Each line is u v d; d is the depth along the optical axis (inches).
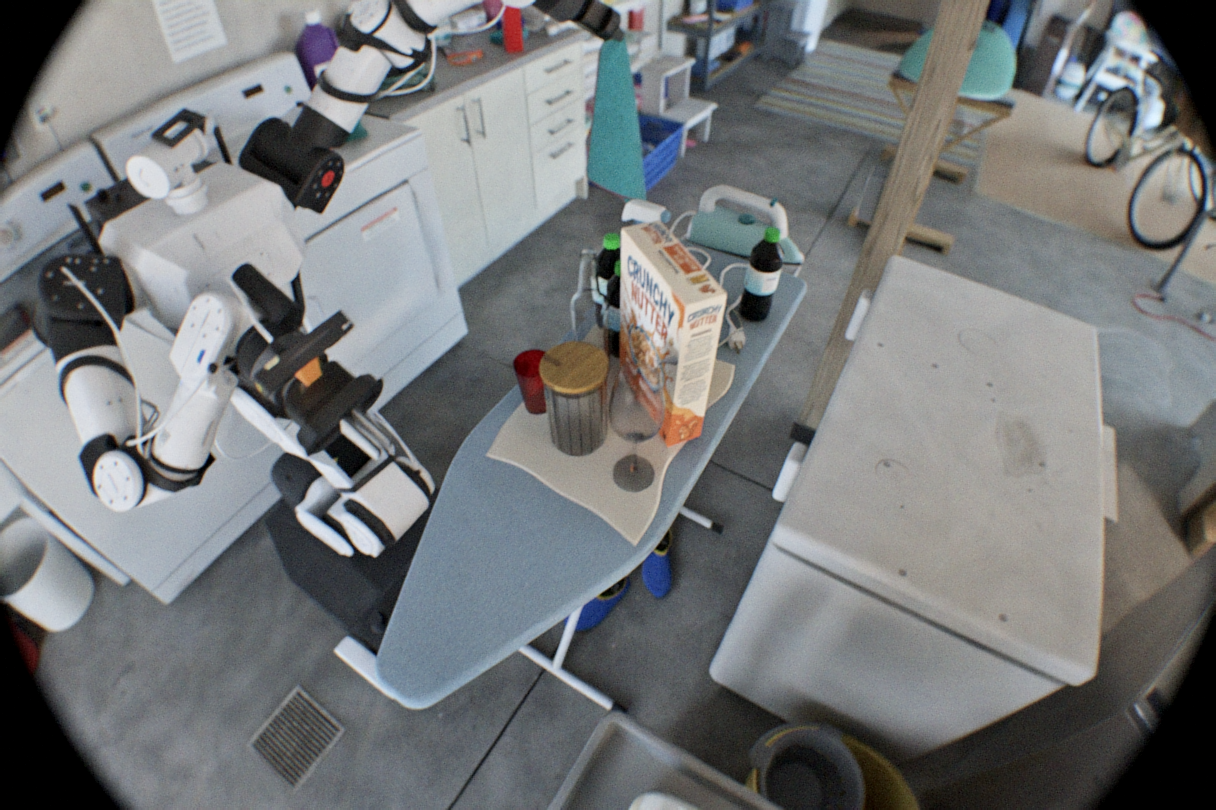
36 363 41.22
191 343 25.17
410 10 34.76
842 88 182.43
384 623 53.77
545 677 58.96
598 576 31.05
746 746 54.15
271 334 25.89
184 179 29.57
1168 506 71.62
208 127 65.75
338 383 26.75
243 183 33.06
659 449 37.00
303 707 55.83
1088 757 28.12
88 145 55.71
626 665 59.87
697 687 58.26
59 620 57.81
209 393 26.36
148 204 31.27
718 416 39.00
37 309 26.48
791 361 92.11
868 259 58.40
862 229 120.41
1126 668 33.68
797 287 49.14
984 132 161.65
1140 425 82.32
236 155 56.68
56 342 26.02
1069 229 123.91
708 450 37.09
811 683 45.80
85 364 26.07
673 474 35.70
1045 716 40.24
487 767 52.78
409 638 28.58
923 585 31.63
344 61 35.58
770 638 44.36
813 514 35.01
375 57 36.16
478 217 99.09
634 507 34.01
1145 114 124.56
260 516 71.77
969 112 173.03
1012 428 39.66
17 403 40.52
